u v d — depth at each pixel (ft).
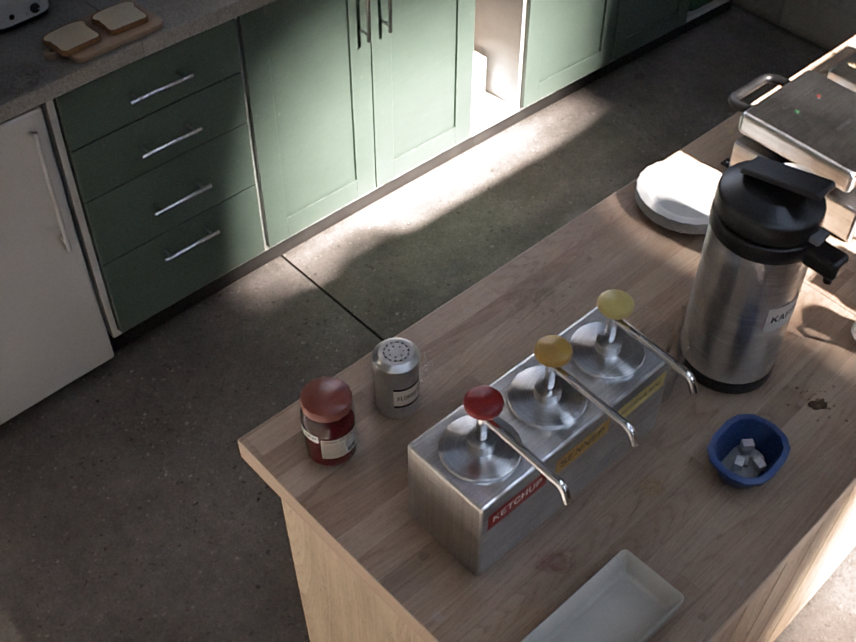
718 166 6.002
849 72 6.380
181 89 7.607
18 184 7.043
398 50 9.123
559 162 10.933
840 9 12.362
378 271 9.697
